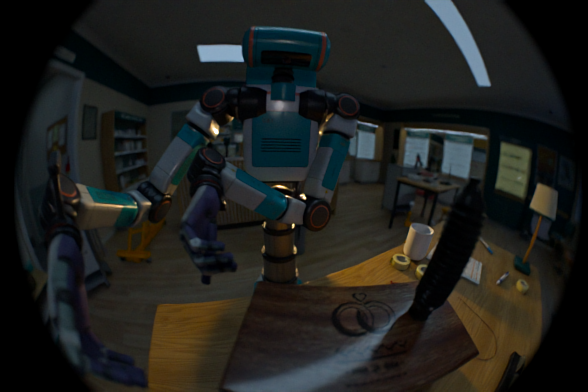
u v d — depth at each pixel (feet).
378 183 17.297
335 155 1.535
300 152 1.584
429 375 0.219
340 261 5.080
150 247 4.664
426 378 0.214
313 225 1.521
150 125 8.637
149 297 2.715
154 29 2.673
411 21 2.892
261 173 1.606
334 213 8.590
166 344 0.509
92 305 1.406
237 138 11.346
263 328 0.504
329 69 8.971
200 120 1.238
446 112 9.950
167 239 5.392
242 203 1.234
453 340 0.308
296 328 0.514
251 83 1.545
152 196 1.102
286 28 0.975
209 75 8.986
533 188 3.400
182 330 0.644
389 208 8.945
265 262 2.037
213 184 0.894
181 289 3.335
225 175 1.063
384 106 15.715
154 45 3.687
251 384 0.280
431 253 1.409
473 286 0.833
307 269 4.714
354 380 0.294
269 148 1.518
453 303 0.765
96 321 1.133
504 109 4.620
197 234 0.740
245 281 4.068
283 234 1.875
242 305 0.941
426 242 1.259
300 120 1.471
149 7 1.412
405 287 0.677
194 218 0.688
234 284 3.905
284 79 1.317
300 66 1.254
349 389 0.264
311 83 1.655
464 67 3.901
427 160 12.838
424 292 0.459
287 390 0.273
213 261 0.630
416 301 0.486
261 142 1.485
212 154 1.026
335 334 0.484
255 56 1.083
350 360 0.372
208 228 0.837
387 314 0.543
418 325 0.448
